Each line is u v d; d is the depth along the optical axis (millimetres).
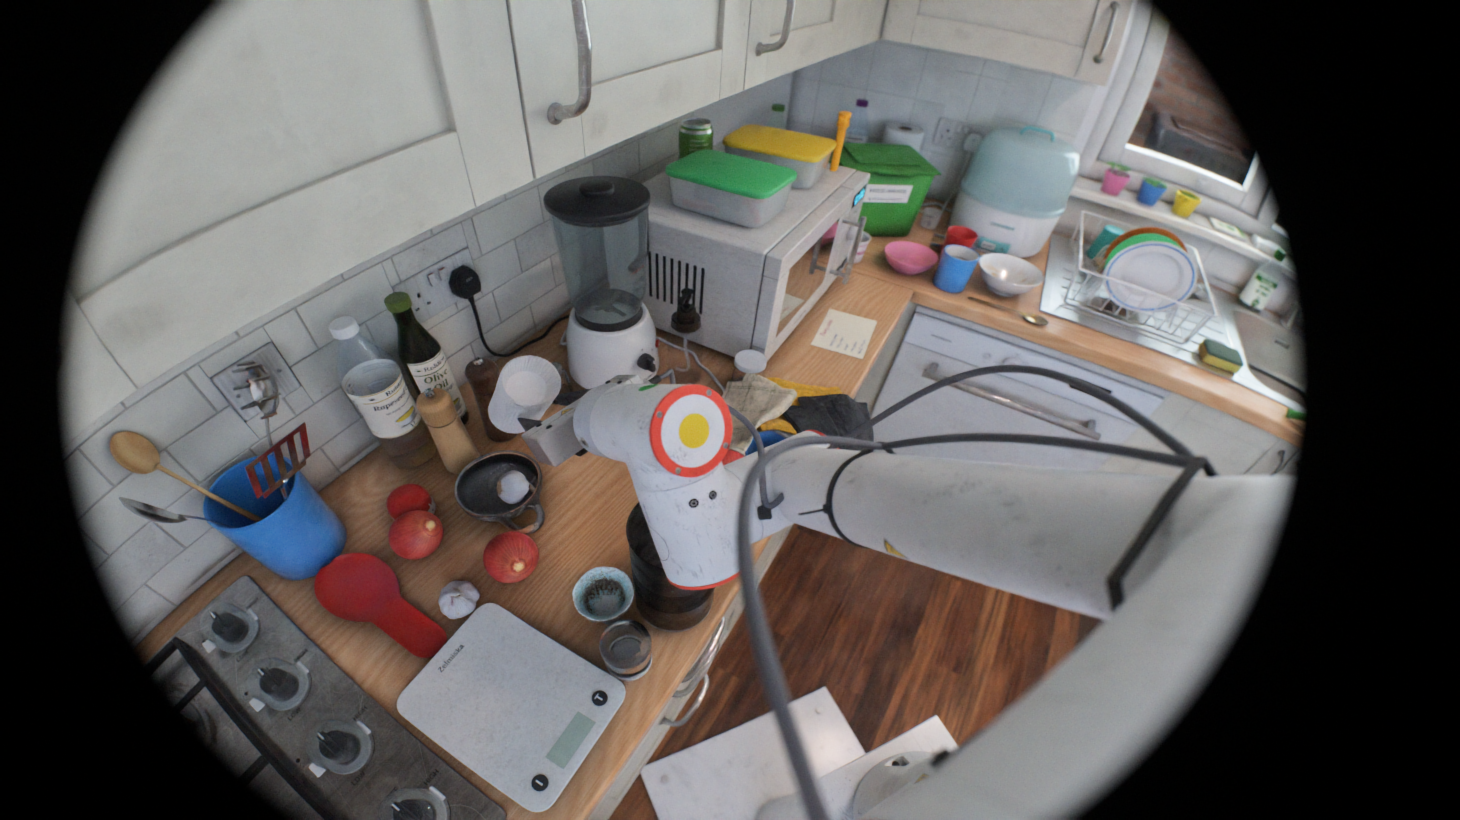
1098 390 279
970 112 1437
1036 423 1308
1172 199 1361
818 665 1422
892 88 1507
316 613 650
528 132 454
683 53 599
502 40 387
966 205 1365
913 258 1335
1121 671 107
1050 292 1249
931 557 305
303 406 714
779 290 886
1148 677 100
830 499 384
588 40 402
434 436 764
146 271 253
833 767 1216
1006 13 1010
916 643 1464
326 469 788
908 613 1532
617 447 444
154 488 563
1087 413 1212
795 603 1558
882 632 1490
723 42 644
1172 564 145
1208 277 1337
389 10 312
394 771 515
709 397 426
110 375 253
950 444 1502
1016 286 1173
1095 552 210
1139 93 1260
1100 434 1174
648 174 1199
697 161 935
